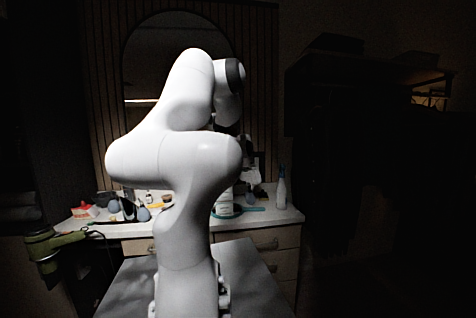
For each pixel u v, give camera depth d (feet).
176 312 0.792
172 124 0.972
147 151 0.786
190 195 0.794
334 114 2.223
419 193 3.295
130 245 2.250
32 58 1.952
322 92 3.614
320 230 2.583
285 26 3.293
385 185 4.045
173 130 0.990
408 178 3.472
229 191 3.190
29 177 2.940
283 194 2.724
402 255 4.601
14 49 1.735
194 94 0.971
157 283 0.953
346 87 2.775
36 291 2.198
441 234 3.653
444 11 3.819
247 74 3.269
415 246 4.246
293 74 3.288
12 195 2.272
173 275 0.883
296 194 3.492
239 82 1.447
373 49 3.684
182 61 1.062
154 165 0.777
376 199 4.461
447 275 3.500
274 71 3.342
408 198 3.487
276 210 2.791
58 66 2.343
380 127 2.919
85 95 2.863
